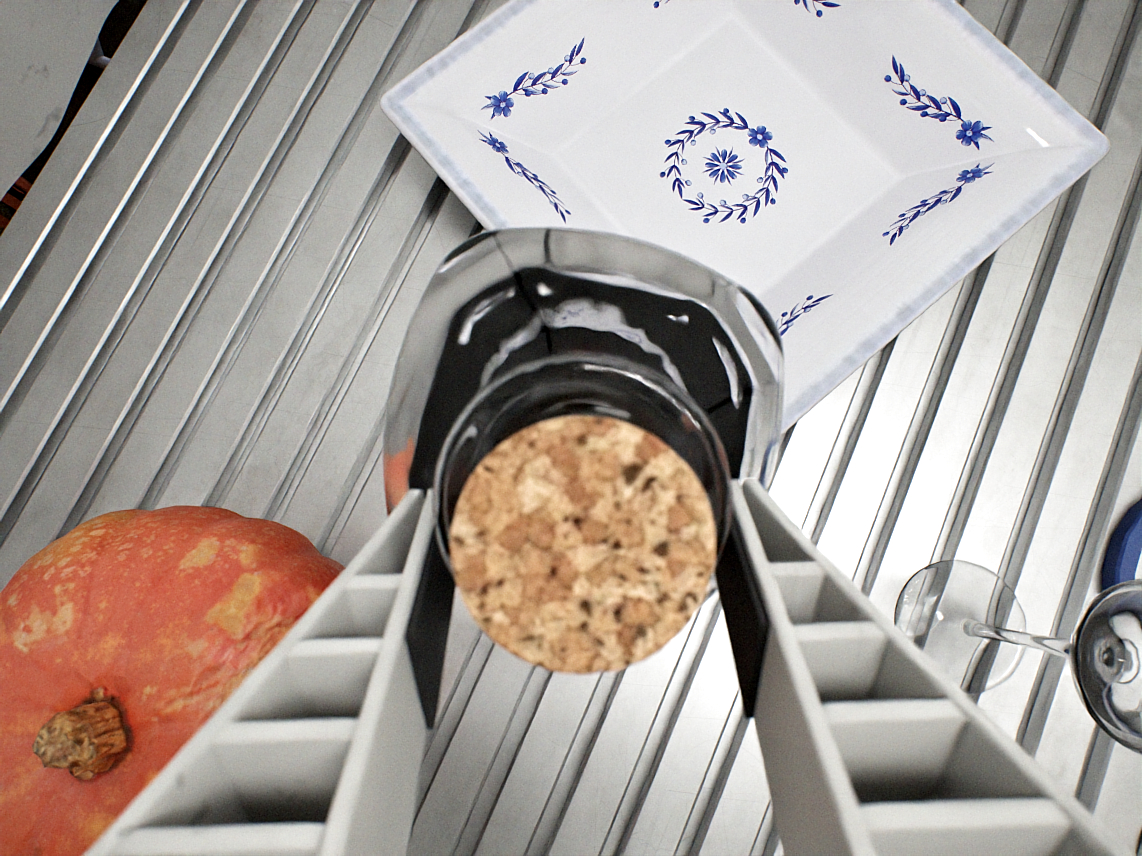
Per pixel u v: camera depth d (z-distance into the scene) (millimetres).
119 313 401
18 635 273
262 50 428
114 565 285
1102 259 388
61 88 419
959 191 357
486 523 63
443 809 347
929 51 366
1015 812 53
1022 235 392
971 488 373
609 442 63
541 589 64
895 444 373
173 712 263
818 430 376
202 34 432
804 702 62
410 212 406
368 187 410
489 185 355
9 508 384
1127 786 340
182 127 431
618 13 384
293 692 70
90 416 390
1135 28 417
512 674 358
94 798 258
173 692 264
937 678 64
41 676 268
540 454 63
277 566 295
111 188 415
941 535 376
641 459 63
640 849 341
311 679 70
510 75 374
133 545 293
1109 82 421
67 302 405
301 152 415
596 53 388
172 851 52
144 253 406
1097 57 411
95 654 271
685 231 388
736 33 410
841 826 53
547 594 64
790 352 340
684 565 64
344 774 57
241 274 402
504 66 372
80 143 421
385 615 79
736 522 86
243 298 399
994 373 378
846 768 64
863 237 370
